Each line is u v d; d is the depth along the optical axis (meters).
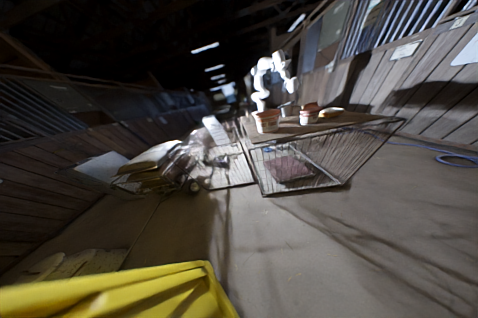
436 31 0.918
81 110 1.847
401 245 0.585
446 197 0.719
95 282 0.266
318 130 0.552
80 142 1.717
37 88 1.486
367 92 1.548
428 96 1.057
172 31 5.298
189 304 0.416
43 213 1.224
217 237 0.834
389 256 0.562
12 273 0.970
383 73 1.337
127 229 1.094
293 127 0.666
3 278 0.949
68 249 1.052
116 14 3.503
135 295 0.299
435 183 0.807
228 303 0.519
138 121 2.861
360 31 1.419
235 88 15.395
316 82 2.347
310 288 0.533
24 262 1.040
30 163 1.243
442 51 0.923
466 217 0.619
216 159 1.785
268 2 3.087
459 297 0.433
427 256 0.535
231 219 0.932
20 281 0.539
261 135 0.674
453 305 0.423
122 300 0.272
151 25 4.464
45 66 1.654
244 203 1.039
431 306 0.430
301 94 2.938
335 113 0.634
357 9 1.416
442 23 0.890
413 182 0.849
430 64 0.994
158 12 2.522
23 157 1.215
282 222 0.819
